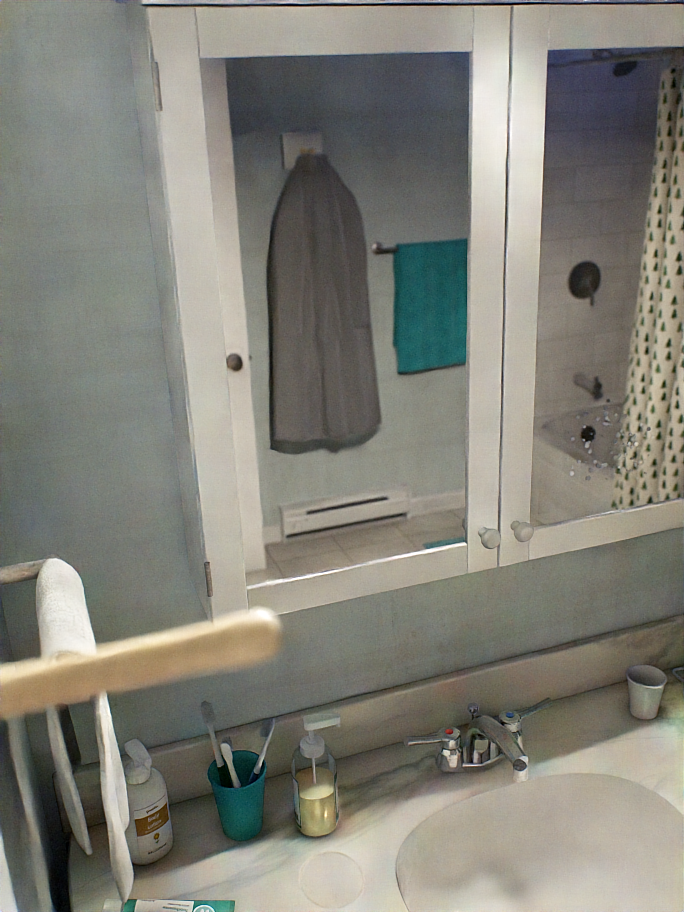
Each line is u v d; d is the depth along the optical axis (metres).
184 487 1.139
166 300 1.032
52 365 1.075
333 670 1.361
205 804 1.316
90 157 1.015
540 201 1.059
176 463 1.169
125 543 1.181
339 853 1.219
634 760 1.367
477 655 1.448
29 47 0.959
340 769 1.375
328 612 1.324
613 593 1.504
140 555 1.194
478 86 0.988
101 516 1.158
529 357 1.124
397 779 1.349
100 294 1.067
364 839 1.241
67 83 0.983
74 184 1.018
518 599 1.438
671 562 1.525
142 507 1.173
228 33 0.885
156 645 0.322
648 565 1.510
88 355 1.086
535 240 1.073
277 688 1.338
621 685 1.543
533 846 1.365
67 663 0.313
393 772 1.364
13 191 1.000
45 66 0.970
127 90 1.005
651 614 1.550
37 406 1.085
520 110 1.013
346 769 1.374
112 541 1.174
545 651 1.480
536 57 0.999
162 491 1.175
